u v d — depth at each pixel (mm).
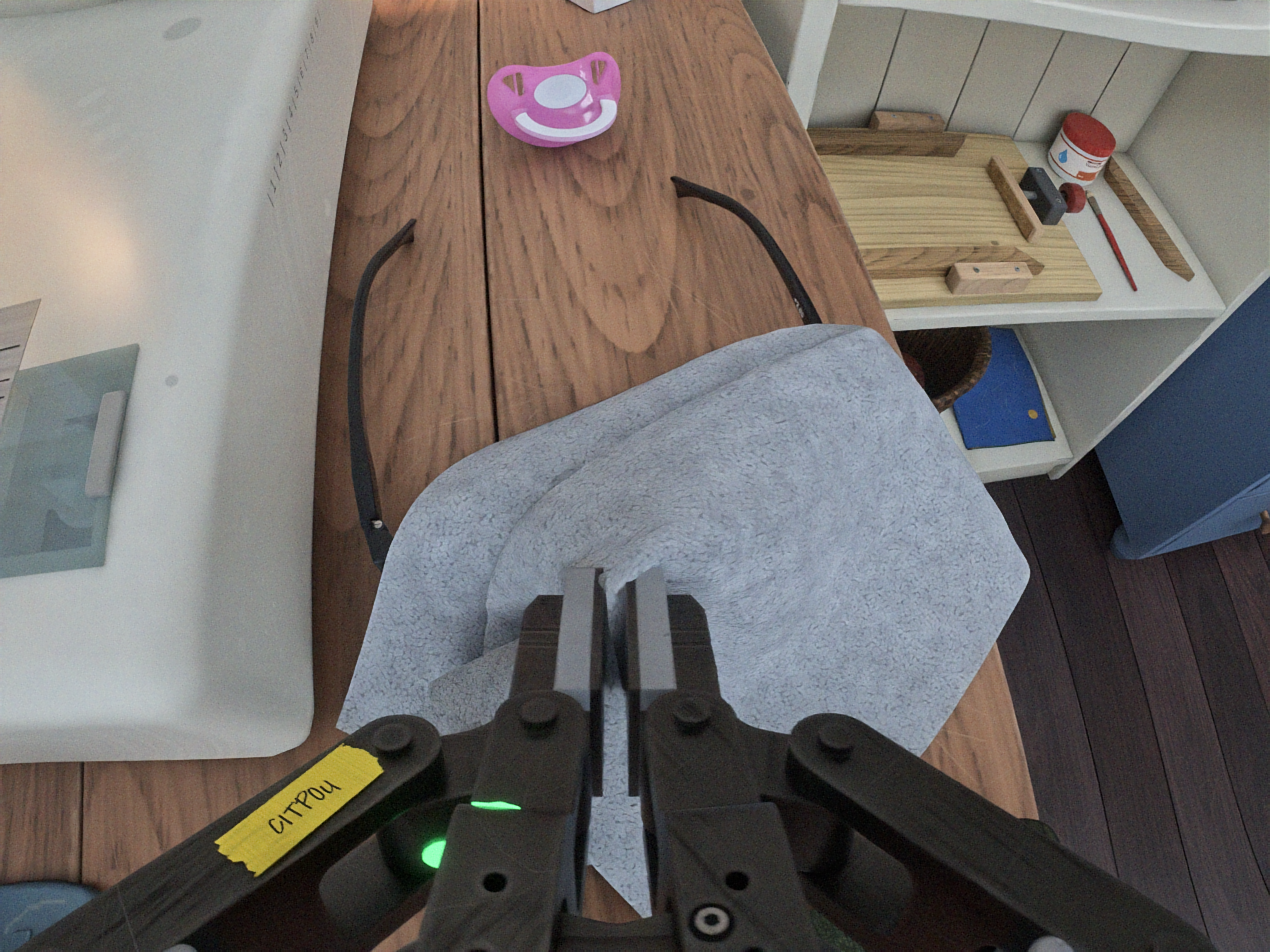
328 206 240
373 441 230
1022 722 922
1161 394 863
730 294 260
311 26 217
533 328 250
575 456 194
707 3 349
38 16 209
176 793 180
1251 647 968
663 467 156
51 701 112
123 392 133
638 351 248
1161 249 683
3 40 202
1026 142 755
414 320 250
